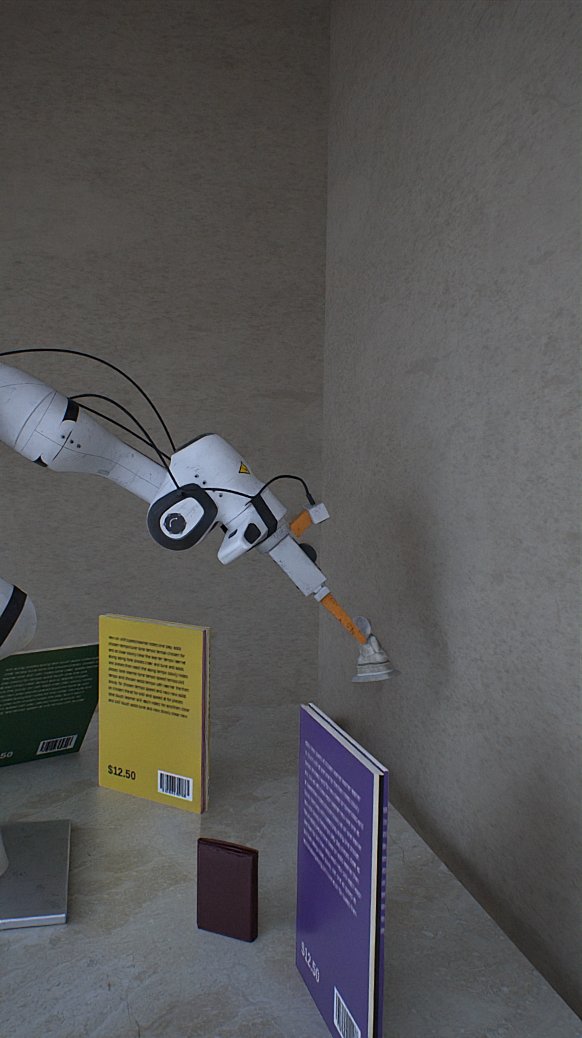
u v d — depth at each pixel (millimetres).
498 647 1255
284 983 988
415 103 1612
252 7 2214
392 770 1730
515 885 1199
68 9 2131
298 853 1012
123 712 1538
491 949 1065
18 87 2121
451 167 1438
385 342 1785
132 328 2211
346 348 2086
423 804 1557
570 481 1059
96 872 1246
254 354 2274
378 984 801
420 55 1586
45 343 2173
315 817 950
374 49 1869
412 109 1628
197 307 2238
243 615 2315
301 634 2349
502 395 1245
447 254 1454
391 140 1751
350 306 2052
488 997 968
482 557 1311
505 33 1240
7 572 2192
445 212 1463
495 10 1273
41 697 1591
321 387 2314
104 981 986
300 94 2252
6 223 2137
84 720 1702
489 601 1286
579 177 1041
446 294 1457
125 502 2236
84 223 2172
